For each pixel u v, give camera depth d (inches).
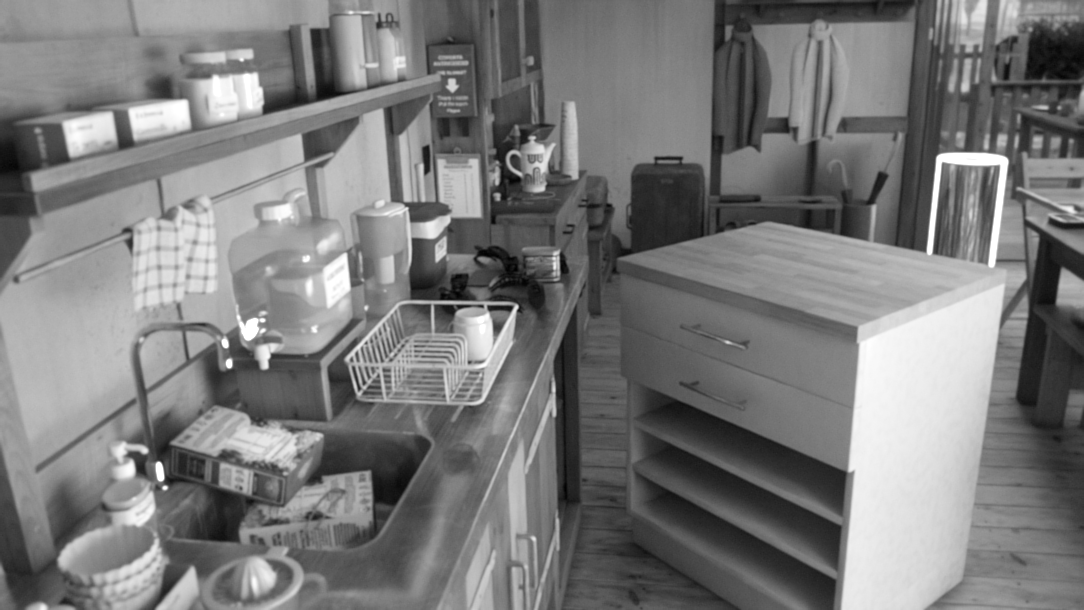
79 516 51.18
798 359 79.67
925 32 200.15
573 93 221.10
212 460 54.21
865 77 208.97
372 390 66.54
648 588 99.91
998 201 201.55
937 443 87.23
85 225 56.80
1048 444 129.19
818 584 90.86
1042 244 134.90
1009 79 537.24
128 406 56.05
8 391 43.94
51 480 48.81
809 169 217.76
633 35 214.36
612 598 98.39
